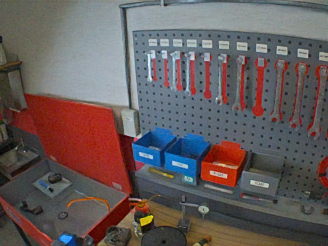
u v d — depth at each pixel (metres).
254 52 0.844
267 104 0.893
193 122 1.091
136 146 1.104
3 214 2.258
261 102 0.903
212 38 0.904
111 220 1.358
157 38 1.020
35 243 2.081
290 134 0.886
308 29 0.736
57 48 1.416
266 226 1.106
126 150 1.431
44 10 1.358
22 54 1.659
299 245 1.020
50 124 1.605
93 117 1.306
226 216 1.209
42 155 2.058
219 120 1.024
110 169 1.473
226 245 1.105
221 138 1.051
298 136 0.871
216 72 0.951
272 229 1.094
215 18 0.898
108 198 1.624
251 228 1.157
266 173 0.979
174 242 1.031
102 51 1.242
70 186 1.784
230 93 0.955
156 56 1.056
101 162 1.486
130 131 1.283
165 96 1.113
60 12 1.292
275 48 0.799
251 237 1.131
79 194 1.794
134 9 1.055
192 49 0.963
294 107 0.841
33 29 1.482
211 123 1.048
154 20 1.030
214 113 1.023
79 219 1.547
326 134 0.806
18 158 2.173
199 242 1.100
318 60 0.731
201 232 1.203
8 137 2.296
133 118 1.240
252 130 0.964
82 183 1.728
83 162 1.608
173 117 1.135
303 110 0.826
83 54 1.319
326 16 0.681
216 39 0.898
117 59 1.212
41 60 1.548
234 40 0.864
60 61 1.444
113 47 1.196
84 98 1.449
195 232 1.206
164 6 0.959
